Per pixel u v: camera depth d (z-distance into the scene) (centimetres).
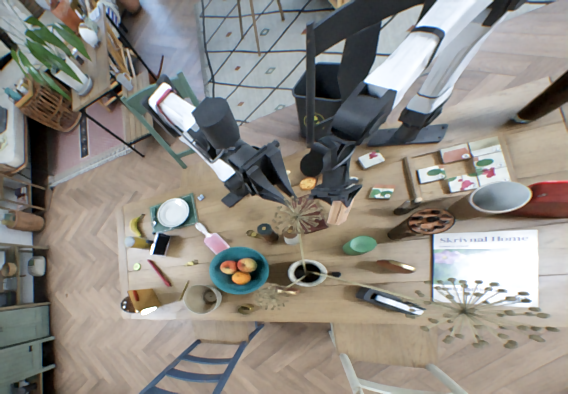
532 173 47.2
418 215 43.4
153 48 206.5
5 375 206.8
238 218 77.0
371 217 59.7
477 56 107.1
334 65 101.0
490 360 99.5
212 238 77.1
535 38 99.0
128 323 200.8
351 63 63.6
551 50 96.7
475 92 106.7
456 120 53.1
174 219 88.1
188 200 86.3
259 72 156.9
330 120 83.0
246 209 75.9
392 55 26.1
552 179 45.9
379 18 53.7
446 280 51.9
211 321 112.4
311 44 56.6
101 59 132.3
